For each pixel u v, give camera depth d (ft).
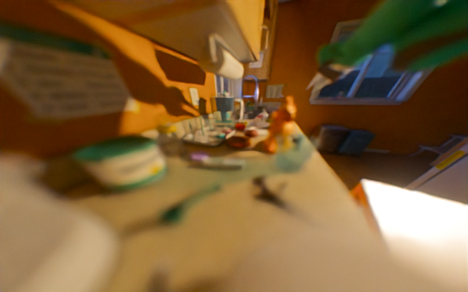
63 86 0.834
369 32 0.863
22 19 0.677
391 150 6.265
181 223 0.659
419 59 0.787
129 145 0.838
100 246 0.460
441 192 2.796
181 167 1.173
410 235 0.831
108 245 0.498
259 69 4.762
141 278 0.462
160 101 1.597
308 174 1.048
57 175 0.849
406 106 5.140
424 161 5.611
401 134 5.752
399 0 0.697
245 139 1.654
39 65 0.739
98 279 0.433
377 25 0.814
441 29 0.706
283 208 0.739
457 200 2.590
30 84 0.723
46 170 0.802
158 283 0.437
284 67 5.574
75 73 0.874
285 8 4.551
